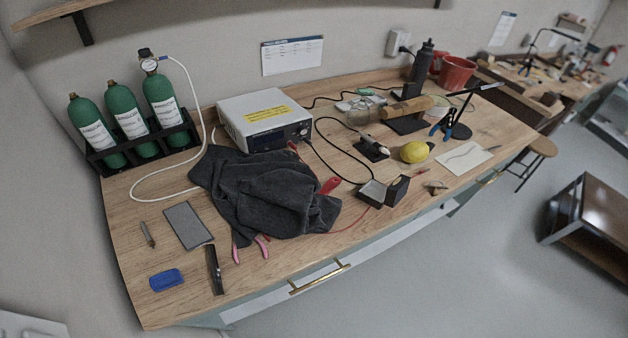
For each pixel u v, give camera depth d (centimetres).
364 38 90.9
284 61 83.5
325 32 81.2
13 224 26.8
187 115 72.8
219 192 65.2
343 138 84.3
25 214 30.9
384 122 90.4
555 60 186.9
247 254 56.2
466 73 102.6
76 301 32.1
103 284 44.2
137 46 55.9
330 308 125.7
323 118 91.3
